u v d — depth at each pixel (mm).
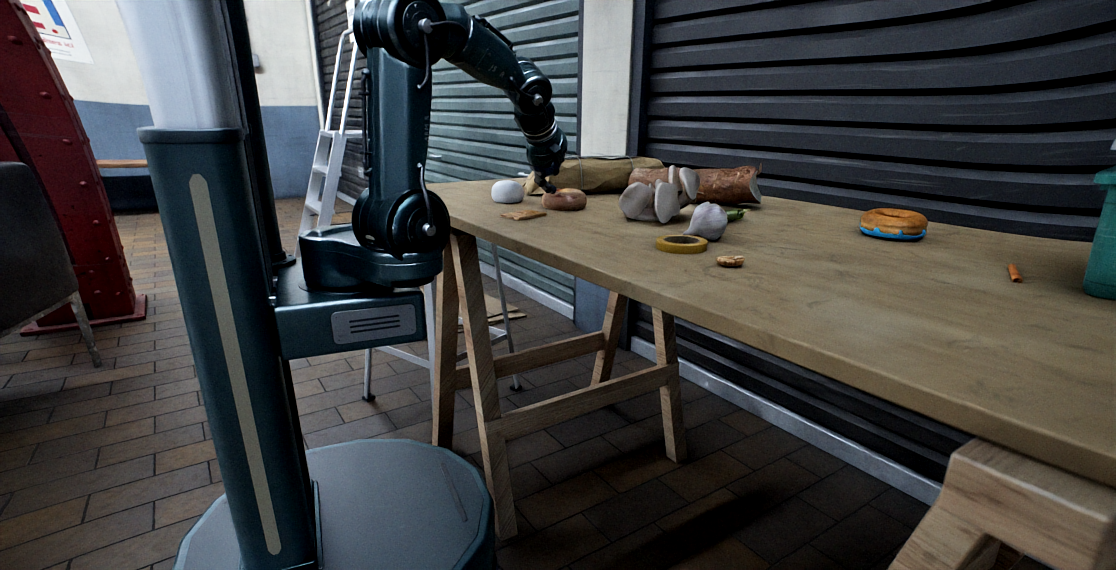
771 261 748
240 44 838
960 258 774
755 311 565
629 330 2283
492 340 1848
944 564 471
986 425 386
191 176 663
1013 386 417
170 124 650
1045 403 394
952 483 379
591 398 1411
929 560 481
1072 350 482
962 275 695
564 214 1064
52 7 4690
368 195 744
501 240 900
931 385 418
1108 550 335
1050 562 346
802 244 842
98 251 2462
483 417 1254
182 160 654
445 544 952
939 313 565
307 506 908
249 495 814
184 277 697
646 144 2050
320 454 1192
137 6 611
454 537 967
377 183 721
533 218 1023
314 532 948
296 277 892
